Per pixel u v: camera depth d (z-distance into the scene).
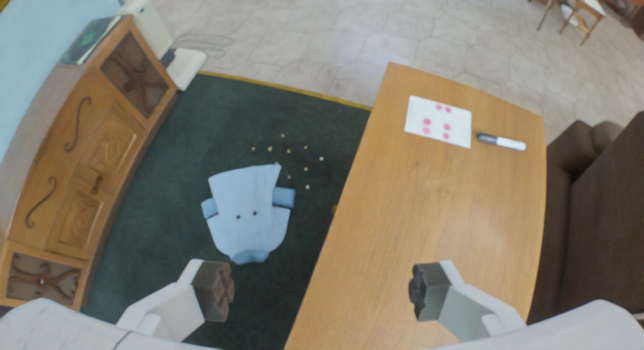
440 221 0.524
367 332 0.457
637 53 1.846
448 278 0.090
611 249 0.482
